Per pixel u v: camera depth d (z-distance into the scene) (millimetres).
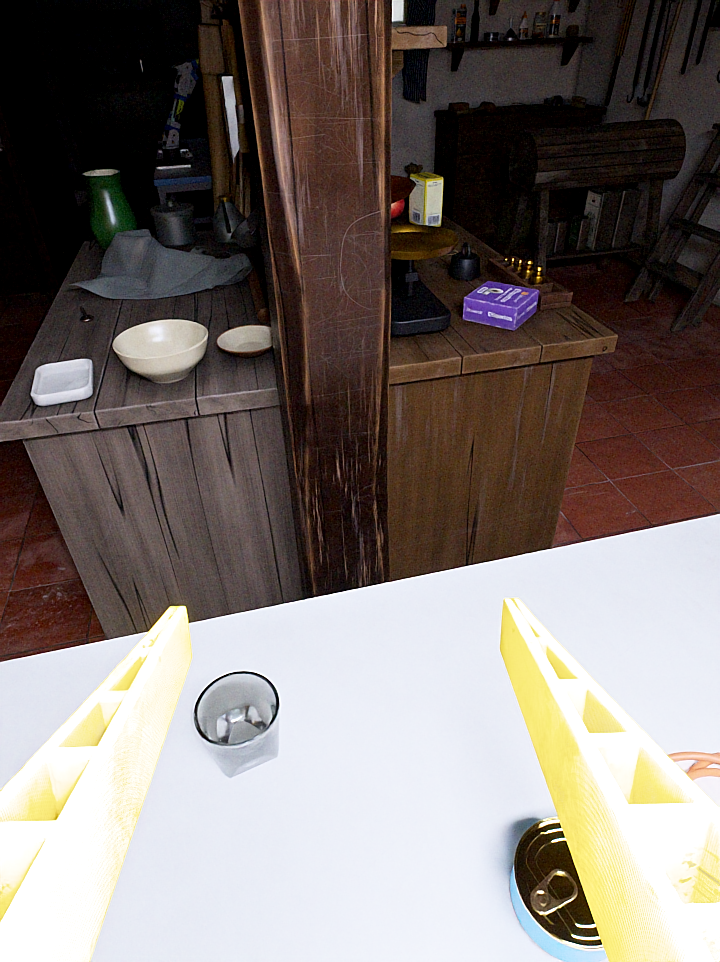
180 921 458
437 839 499
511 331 1177
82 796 96
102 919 101
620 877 89
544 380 1200
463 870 480
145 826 514
